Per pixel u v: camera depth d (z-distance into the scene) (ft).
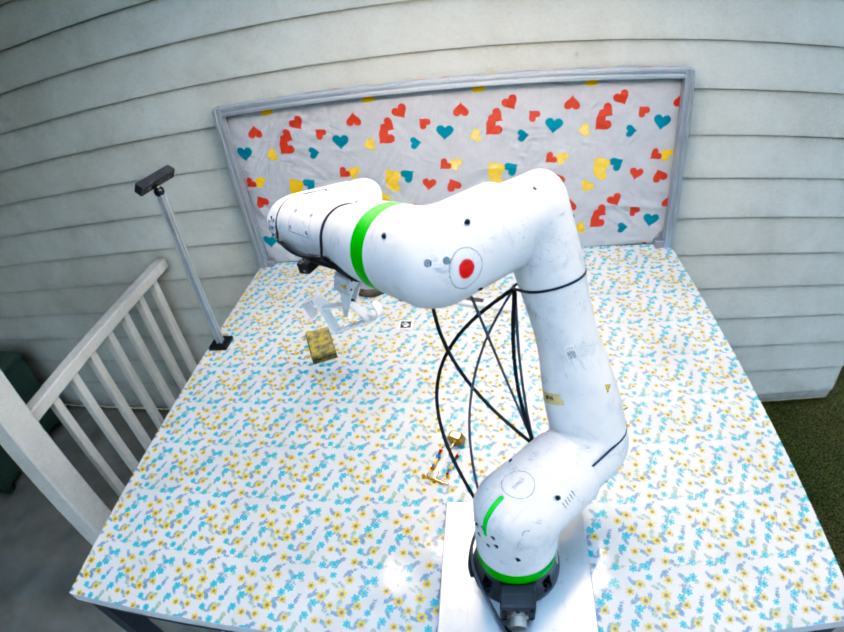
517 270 2.339
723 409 3.587
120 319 5.674
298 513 3.317
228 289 6.811
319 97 4.920
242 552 3.099
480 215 1.940
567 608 2.562
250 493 3.484
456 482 3.398
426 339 4.697
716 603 2.469
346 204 2.523
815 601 2.336
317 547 3.094
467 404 3.978
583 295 2.324
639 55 4.597
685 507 2.996
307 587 2.874
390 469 3.548
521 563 2.369
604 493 3.177
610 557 2.813
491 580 2.603
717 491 3.045
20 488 7.263
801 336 6.356
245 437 3.933
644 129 4.899
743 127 4.853
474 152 5.232
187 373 7.913
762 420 3.441
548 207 2.133
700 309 4.583
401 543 3.066
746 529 2.791
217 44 4.888
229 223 6.184
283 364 4.629
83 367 8.159
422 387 4.190
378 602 2.764
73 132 5.564
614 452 2.529
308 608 2.763
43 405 4.439
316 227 2.570
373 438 3.799
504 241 1.970
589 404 2.434
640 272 5.196
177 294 6.949
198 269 6.644
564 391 2.455
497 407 3.915
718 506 2.957
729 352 4.068
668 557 2.749
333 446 3.774
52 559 6.163
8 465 7.125
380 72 4.965
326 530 3.192
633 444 3.460
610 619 2.515
